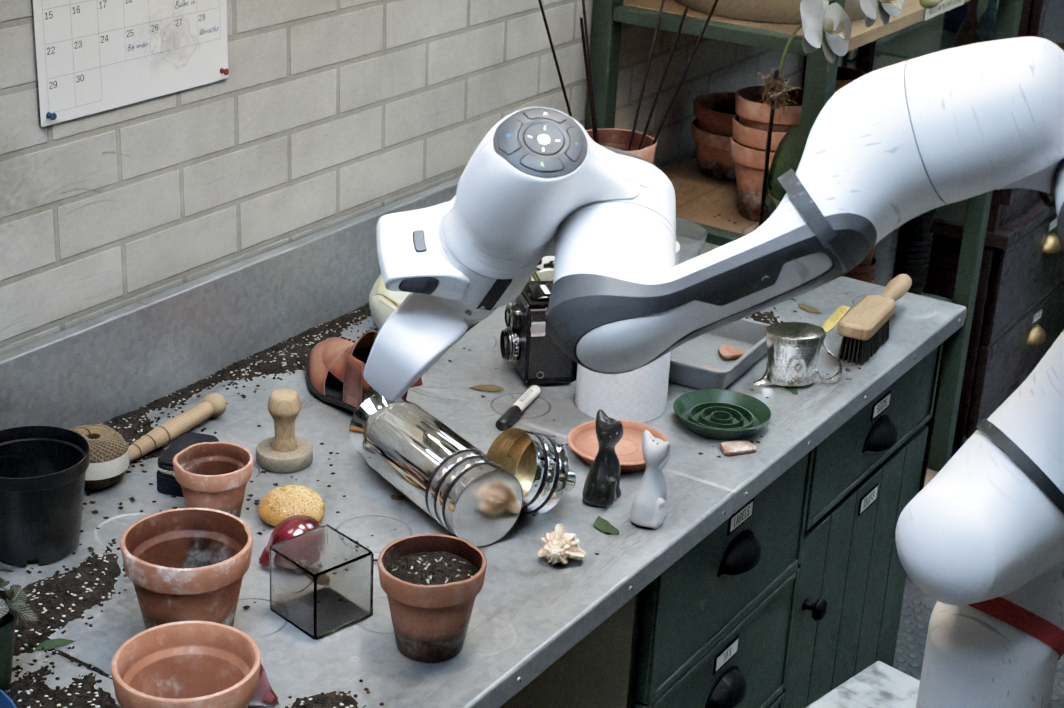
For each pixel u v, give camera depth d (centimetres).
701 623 224.0
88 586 187.8
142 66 216.4
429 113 271.5
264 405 232.2
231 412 229.7
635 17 300.9
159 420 226.5
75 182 212.4
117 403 225.3
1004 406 141.8
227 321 239.7
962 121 123.5
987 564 137.6
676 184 331.3
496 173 132.5
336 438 224.1
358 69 253.7
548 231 136.9
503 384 242.1
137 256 224.7
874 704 179.5
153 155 222.5
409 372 144.9
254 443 221.6
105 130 214.4
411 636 175.9
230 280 238.0
